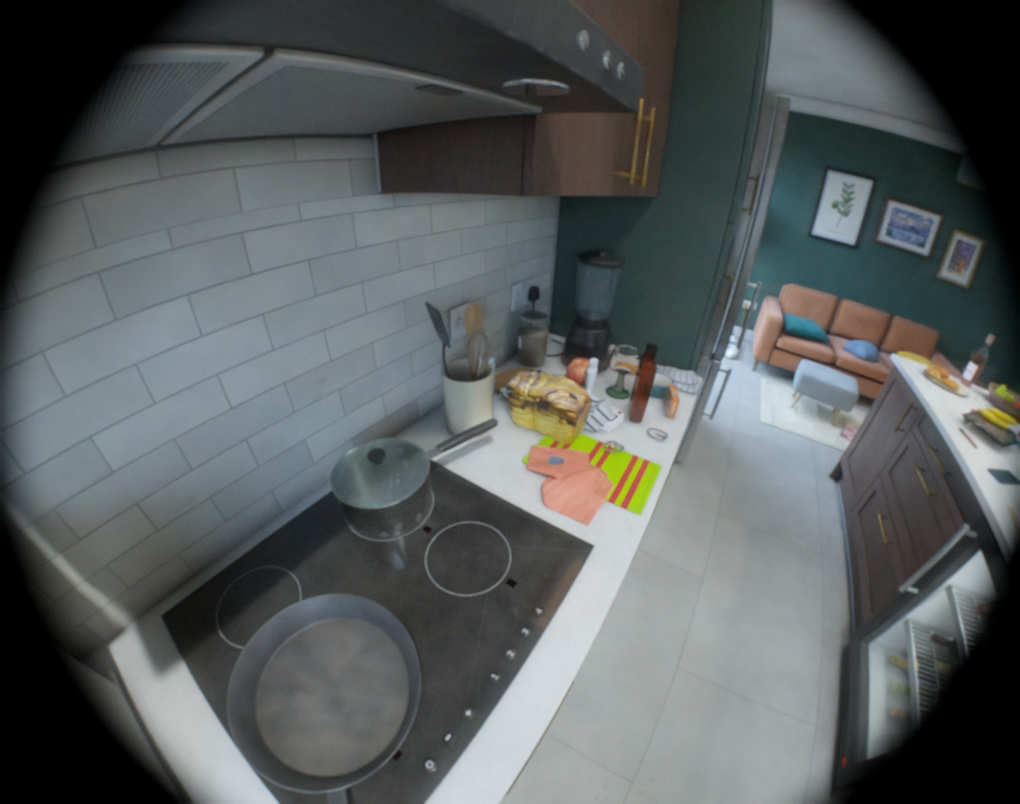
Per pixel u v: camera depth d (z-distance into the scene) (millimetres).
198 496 504
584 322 1116
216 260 431
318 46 153
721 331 1644
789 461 2157
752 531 1701
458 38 163
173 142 300
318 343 626
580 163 548
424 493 644
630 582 1490
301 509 677
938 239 2296
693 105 828
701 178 915
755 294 1499
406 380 859
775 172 1204
